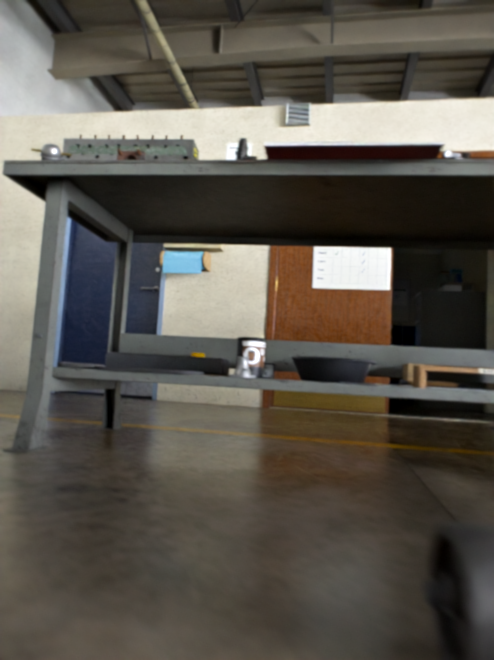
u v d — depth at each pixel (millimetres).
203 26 6762
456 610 429
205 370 1806
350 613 535
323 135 4174
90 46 7121
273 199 1645
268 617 515
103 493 984
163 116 4438
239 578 610
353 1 6582
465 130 3982
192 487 1079
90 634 463
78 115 4583
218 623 497
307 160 1354
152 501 945
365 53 6526
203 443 1765
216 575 615
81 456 1374
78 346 4446
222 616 512
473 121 3979
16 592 539
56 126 4609
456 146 3981
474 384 5448
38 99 6910
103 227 1861
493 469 1556
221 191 1600
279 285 4102
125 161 1425
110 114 4529
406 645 476
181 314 4217
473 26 6232
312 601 558
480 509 1029
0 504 868
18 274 4514
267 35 6683
